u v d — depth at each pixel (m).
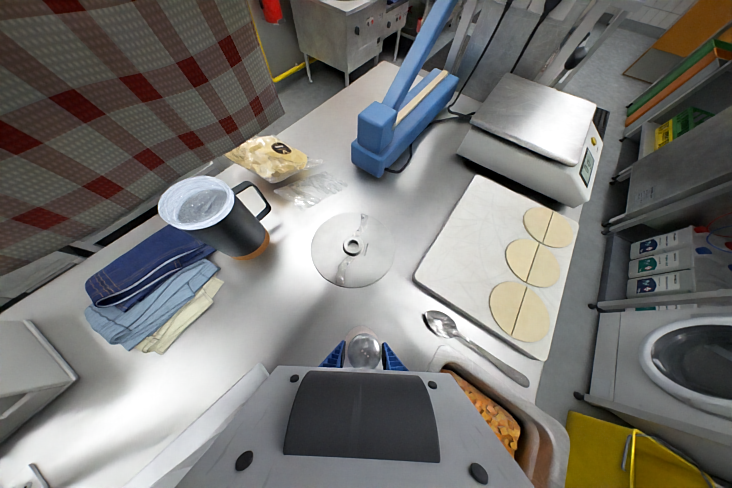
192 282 0.301
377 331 0.301
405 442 0.077
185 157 0.146
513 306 0.310
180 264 0.301
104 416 0.243
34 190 0.101
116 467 0.226
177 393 0.255
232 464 0.072
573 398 1.057
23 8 0.078
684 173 1.228
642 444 0.850
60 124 0.097
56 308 0.288
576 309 1.266
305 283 0.325
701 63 1.726
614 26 1.169
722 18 2.083
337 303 0.315
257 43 0.143
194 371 0.266
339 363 0.178
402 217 0.395
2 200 0.096
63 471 0.222
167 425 0.242
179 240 0.328
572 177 0.375
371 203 0.405
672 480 0.810
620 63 2.805
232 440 0.081
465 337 0.292
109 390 0.253
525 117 0.401
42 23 0.082
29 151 0.094
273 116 0.183
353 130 0.499
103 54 0.097
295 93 2.063
